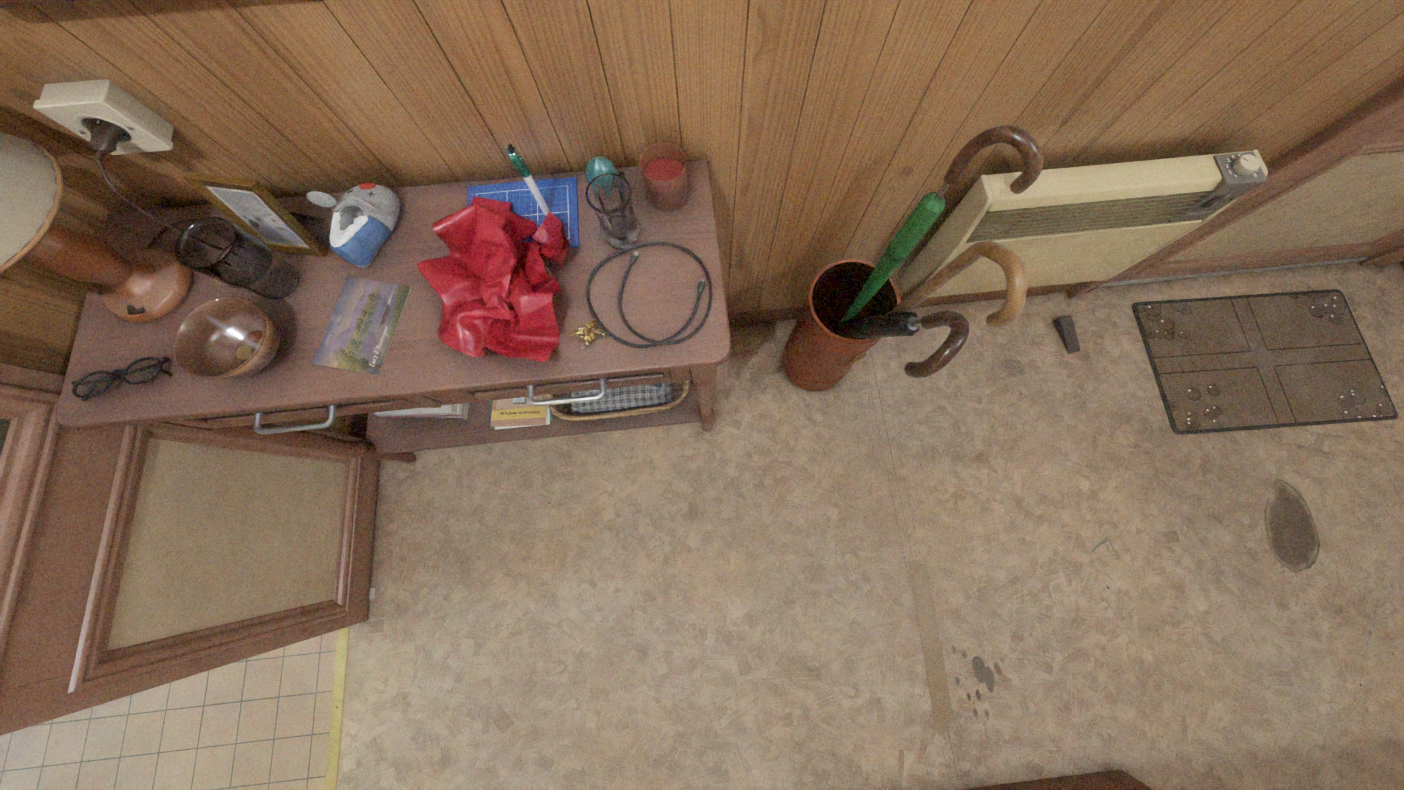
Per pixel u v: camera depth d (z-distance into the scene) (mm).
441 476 1470
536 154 788
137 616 832
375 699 1312
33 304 770
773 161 863
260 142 709
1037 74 738
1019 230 1003
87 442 782
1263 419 1506
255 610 1044
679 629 1357
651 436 1501
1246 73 780
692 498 1451
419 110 685
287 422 1218
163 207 814
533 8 568
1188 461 1477
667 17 594
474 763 1273
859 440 1496
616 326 742
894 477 1465
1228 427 1502
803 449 1489
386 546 1417
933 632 1351
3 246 541
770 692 1315
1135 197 942
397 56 606
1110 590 1381
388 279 763
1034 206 936
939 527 1428
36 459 718
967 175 961
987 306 1614
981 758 1273
